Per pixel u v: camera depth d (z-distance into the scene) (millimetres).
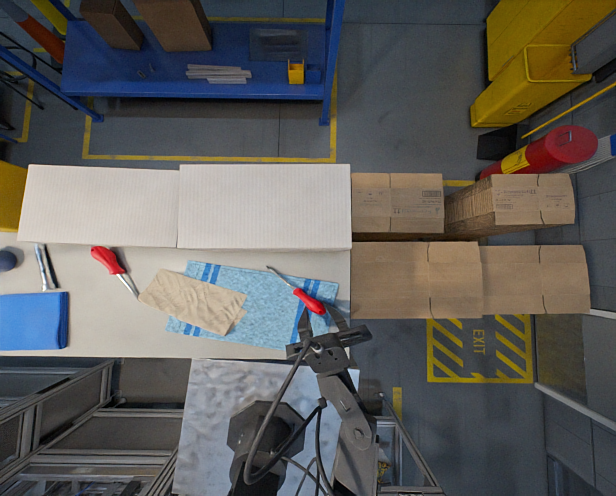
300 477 393
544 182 696
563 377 1074
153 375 1197
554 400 1136
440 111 1306
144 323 355
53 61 1300
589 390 976
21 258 361
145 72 1085
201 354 352
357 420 166
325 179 290
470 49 1333
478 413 1188
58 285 359
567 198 692
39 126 1293
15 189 324
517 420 1186
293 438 148
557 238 1141
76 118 1297
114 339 353
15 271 360
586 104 1035
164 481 699
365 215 742
